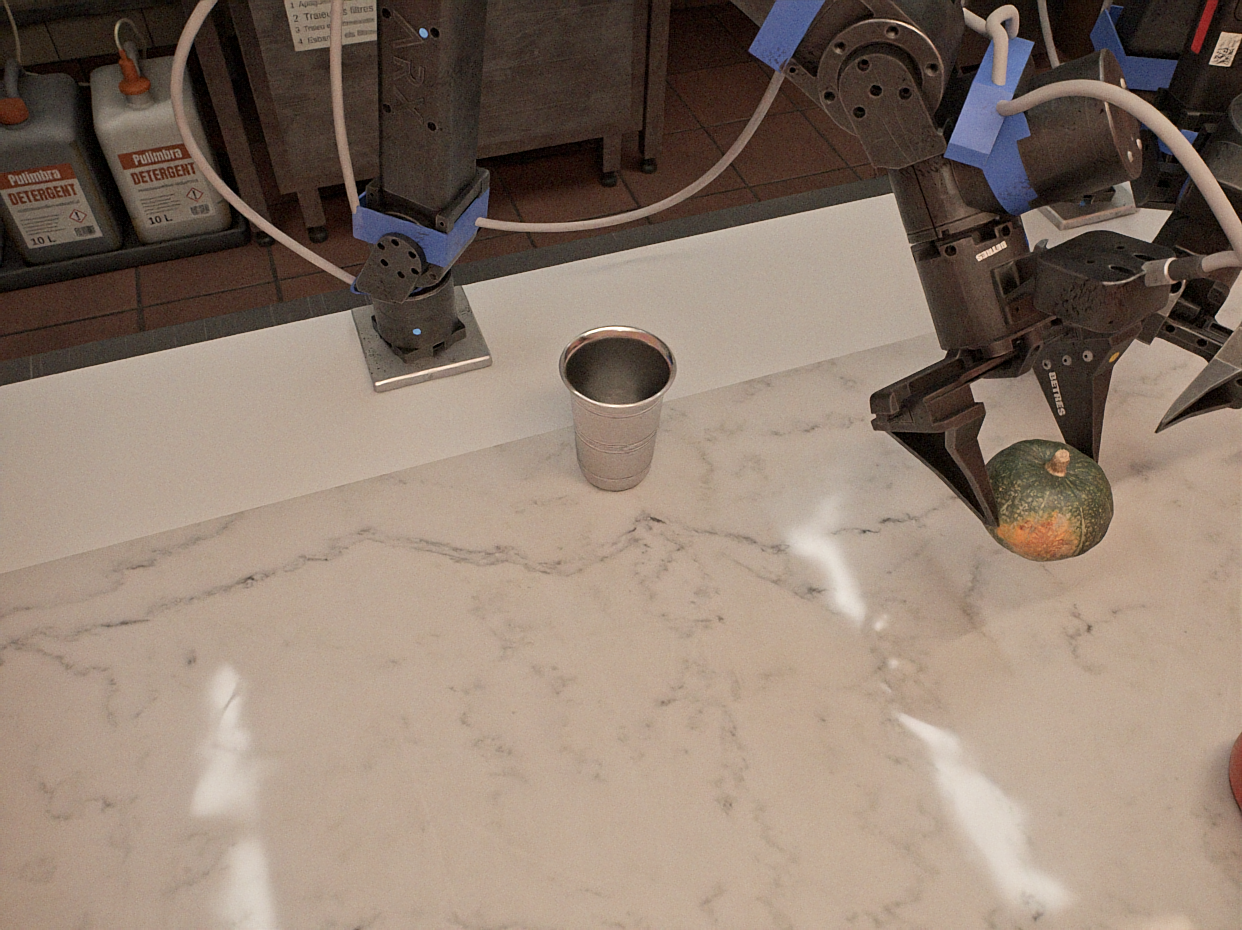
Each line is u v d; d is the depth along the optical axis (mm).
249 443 709
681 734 573
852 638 617
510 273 844
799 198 926
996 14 462
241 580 632
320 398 739
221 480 686
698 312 813
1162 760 570
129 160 1807
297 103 1728
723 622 622
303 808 539
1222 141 564
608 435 633
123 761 553
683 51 2544
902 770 562
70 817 532
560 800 545
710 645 611
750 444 719
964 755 569
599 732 572
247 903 506
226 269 1935
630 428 628
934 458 548
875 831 539
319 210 1940
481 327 794
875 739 574
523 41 1790
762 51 483
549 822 537
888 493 693
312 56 1678
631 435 634
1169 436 735
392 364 749
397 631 611
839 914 511
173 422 720
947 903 515
